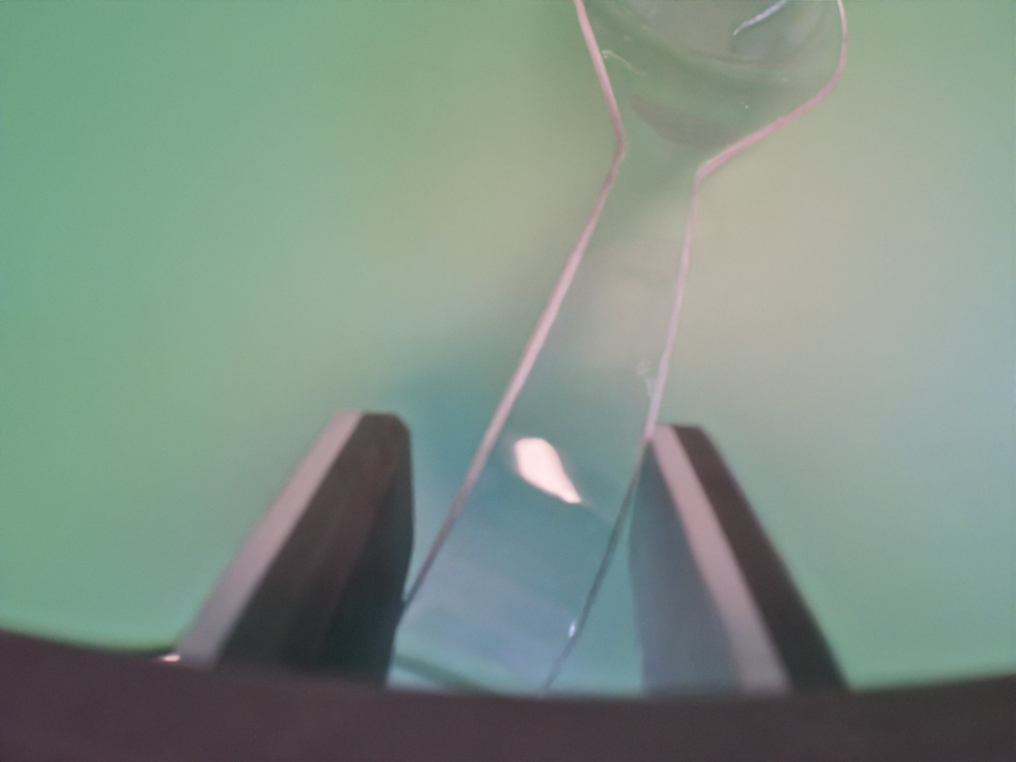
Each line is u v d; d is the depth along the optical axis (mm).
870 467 171
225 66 174
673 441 87
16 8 177
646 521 88
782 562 62
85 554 191
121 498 188
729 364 172
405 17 169
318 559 59
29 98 179
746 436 173
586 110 168
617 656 181
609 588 179
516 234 173
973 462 169
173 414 184
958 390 167
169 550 188
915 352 167
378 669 74
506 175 171
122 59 176
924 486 170
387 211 174
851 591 174
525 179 171
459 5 168
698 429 91
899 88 161
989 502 169
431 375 177
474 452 178
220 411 183
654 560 81
